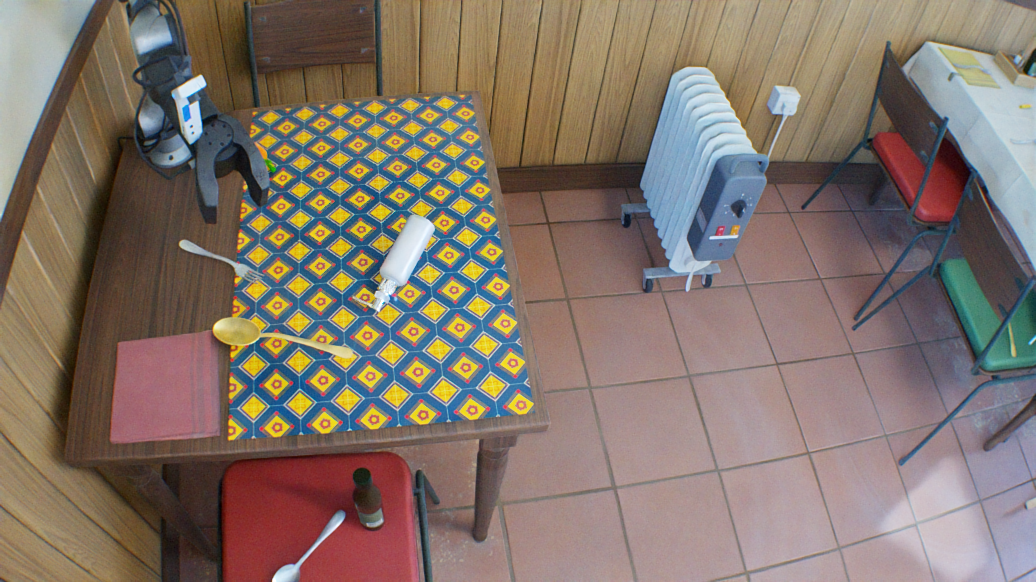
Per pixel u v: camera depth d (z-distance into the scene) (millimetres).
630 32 1968
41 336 1047
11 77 910
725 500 1882
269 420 1078
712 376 2100
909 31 2050
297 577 1216
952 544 1834
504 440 1234
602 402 2019
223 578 1204
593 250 2324
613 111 2214
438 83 2015
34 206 1032
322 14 1678
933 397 2132
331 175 1377
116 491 1320
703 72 1946
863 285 2371
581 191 2467
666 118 2028
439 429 1105
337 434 1081
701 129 1856
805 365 2154
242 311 1183
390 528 1297
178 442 1039
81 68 1180
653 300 2236
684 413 2023
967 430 2069
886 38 2071
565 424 1970
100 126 1354
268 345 1152
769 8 1942
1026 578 1768
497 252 1306
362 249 1281
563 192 2456
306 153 1406
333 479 1338
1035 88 2029
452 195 1374
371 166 1399
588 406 2008
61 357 1125
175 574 1569
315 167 1386
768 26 1999
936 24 2028
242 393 1098
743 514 1860
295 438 1069
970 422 2088
